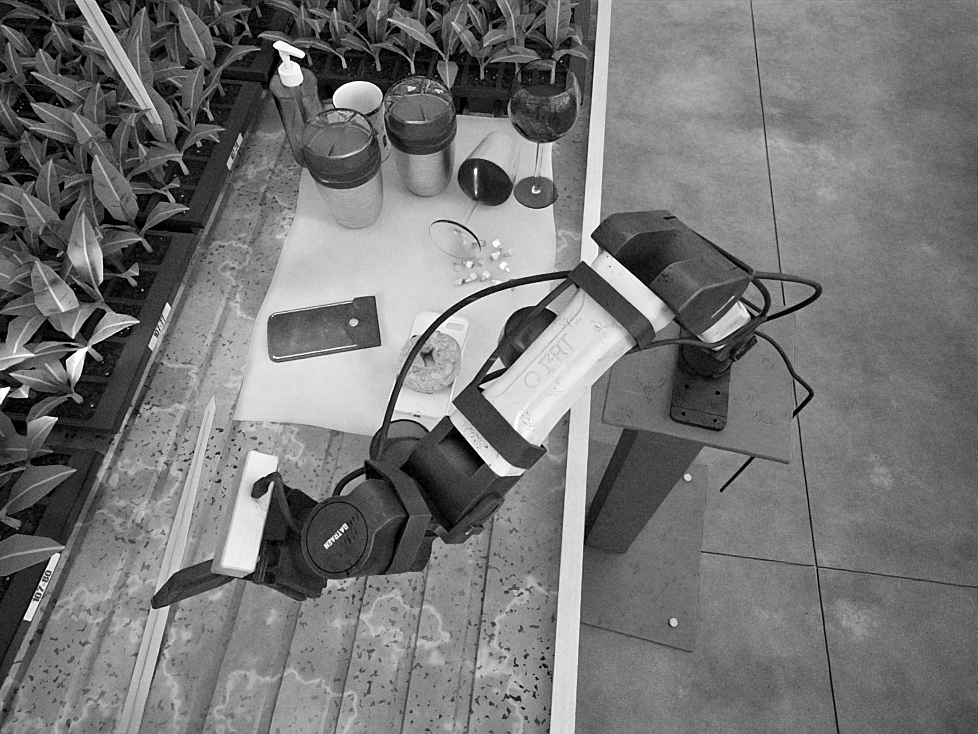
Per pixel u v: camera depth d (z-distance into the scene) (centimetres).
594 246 99.7
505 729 70.8
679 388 86.5
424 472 53.0
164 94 105.4
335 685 73.6
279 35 111.8
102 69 104.5
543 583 78.1
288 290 99.0
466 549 80.1
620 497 127.9
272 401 90.0
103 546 80.6
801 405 90.5
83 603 77.4
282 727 71.0
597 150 109.6
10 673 74.0
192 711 72.0
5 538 75.5
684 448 102.6
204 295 98.7
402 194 108.4
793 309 73.9
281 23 120.8
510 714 71.5
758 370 88.9
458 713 72.2
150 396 90.5
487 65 115.0
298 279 100.0
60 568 79.8
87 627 76.1
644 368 89.1
